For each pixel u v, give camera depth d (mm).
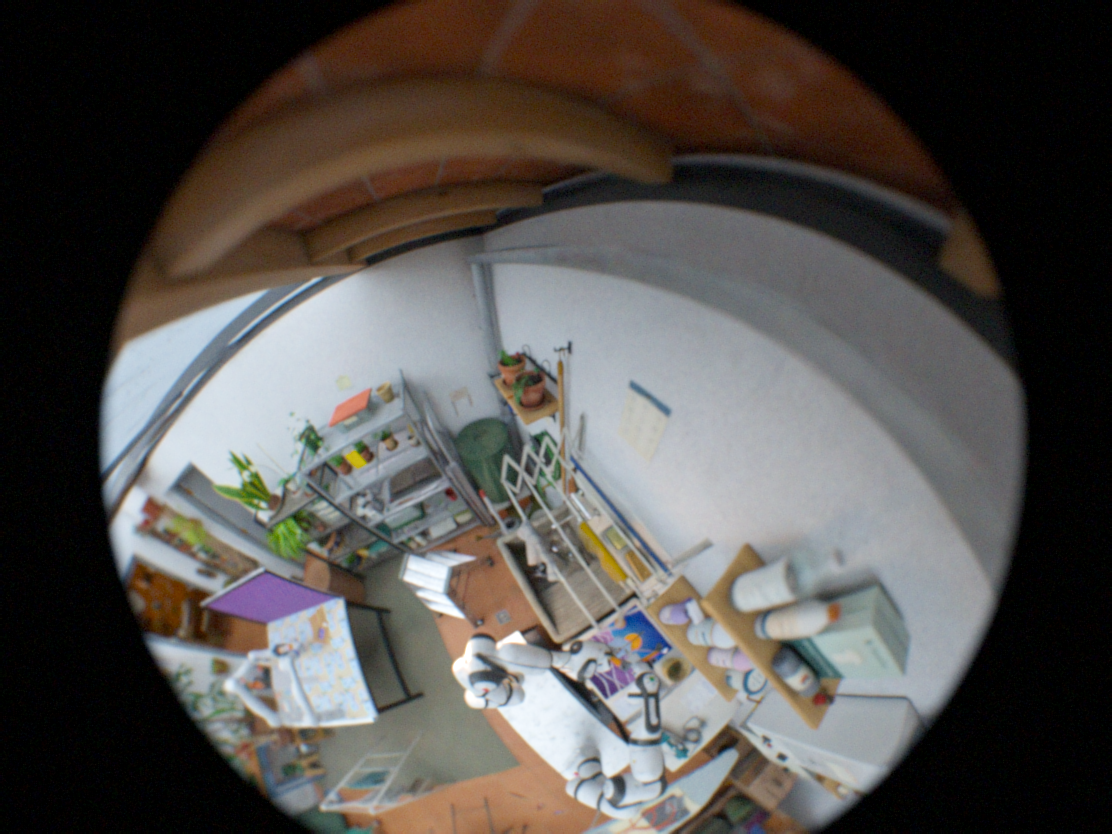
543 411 994
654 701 395
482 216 638
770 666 191
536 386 897
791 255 145
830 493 208
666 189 224
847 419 162
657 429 575
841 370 107
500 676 414
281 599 540
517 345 1231
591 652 613
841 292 108
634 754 230
